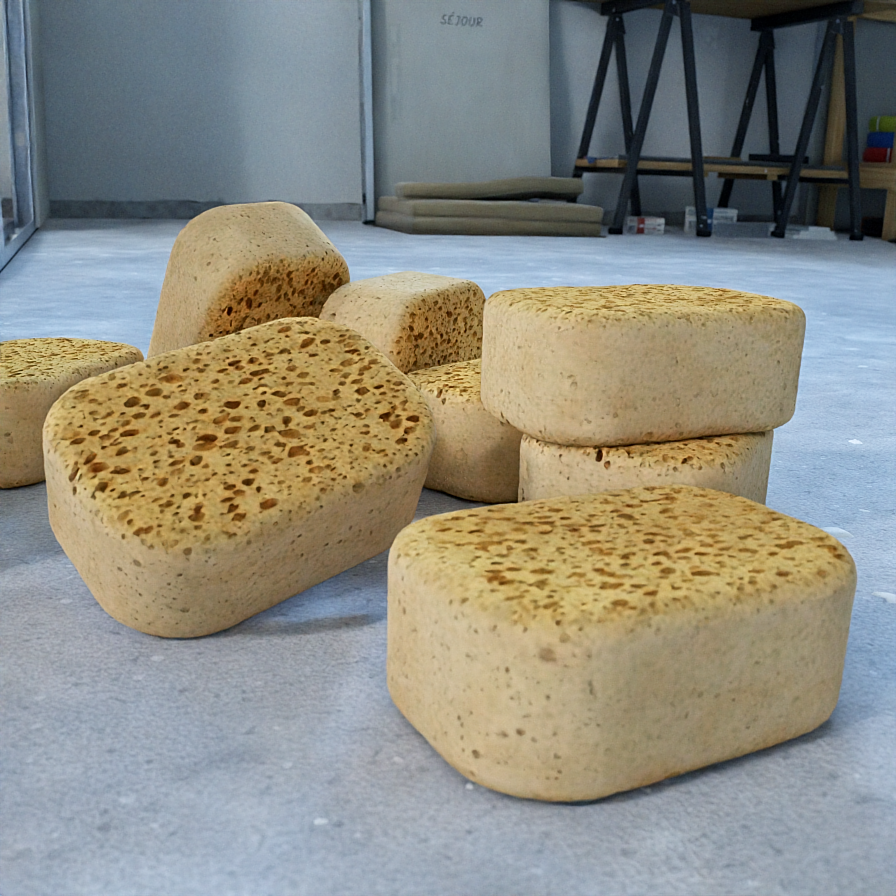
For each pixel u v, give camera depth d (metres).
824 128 3.700
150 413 0.391
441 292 0.643
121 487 0.362
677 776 0.309
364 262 1.916
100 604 0.387
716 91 3.598
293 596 0.429
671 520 0.355
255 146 3.157
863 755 0.322
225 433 0.395
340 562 0.417
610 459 0.444
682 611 0.287
